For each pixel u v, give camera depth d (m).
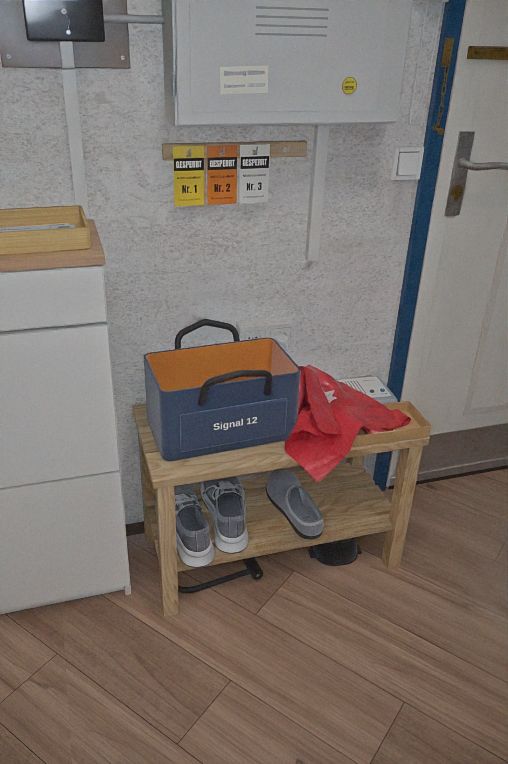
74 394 1.407
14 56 1.283
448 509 2.102
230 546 1.679
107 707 1.476
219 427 1.514
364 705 1.499
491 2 1.502
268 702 1.499
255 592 1.780
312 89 1.363
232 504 1.810
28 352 1.332
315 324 1.798
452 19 1.493
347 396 1.709
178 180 1.473
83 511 1.563
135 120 1.415
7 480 1.462
